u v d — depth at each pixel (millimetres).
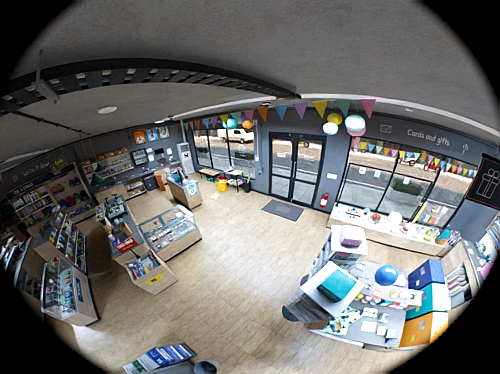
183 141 6298
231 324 1172
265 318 1257
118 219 2051
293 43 315
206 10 143
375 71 387
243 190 5019
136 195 4727
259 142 3942
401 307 462
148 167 5275
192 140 6154
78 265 1332
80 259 1471
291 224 3254
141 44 213
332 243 1096
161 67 295
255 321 1219
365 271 1142
